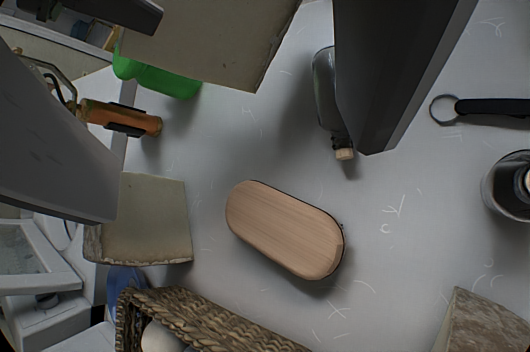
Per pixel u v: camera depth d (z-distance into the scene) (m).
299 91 0.294
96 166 0.069
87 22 3.590
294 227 0.228
